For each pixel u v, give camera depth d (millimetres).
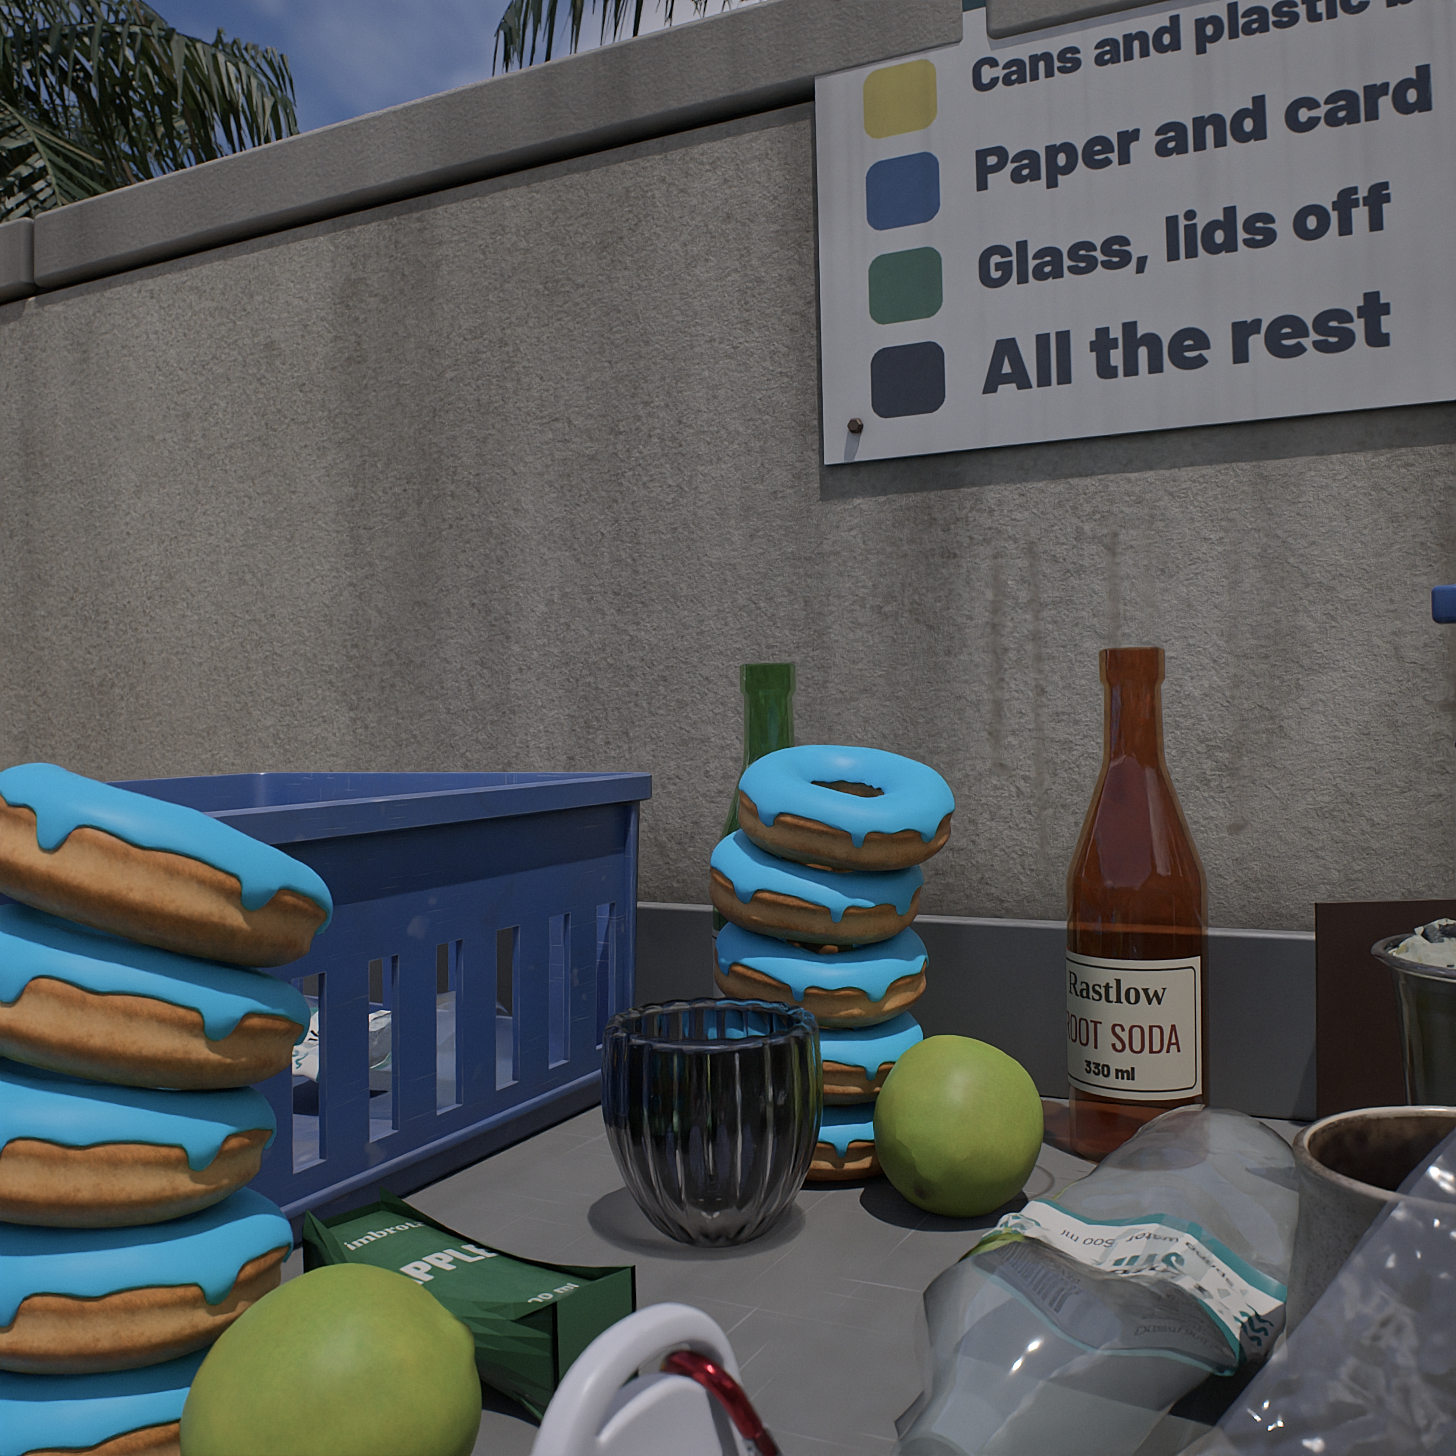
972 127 740
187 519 1021
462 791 600
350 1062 547
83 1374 344
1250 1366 409
